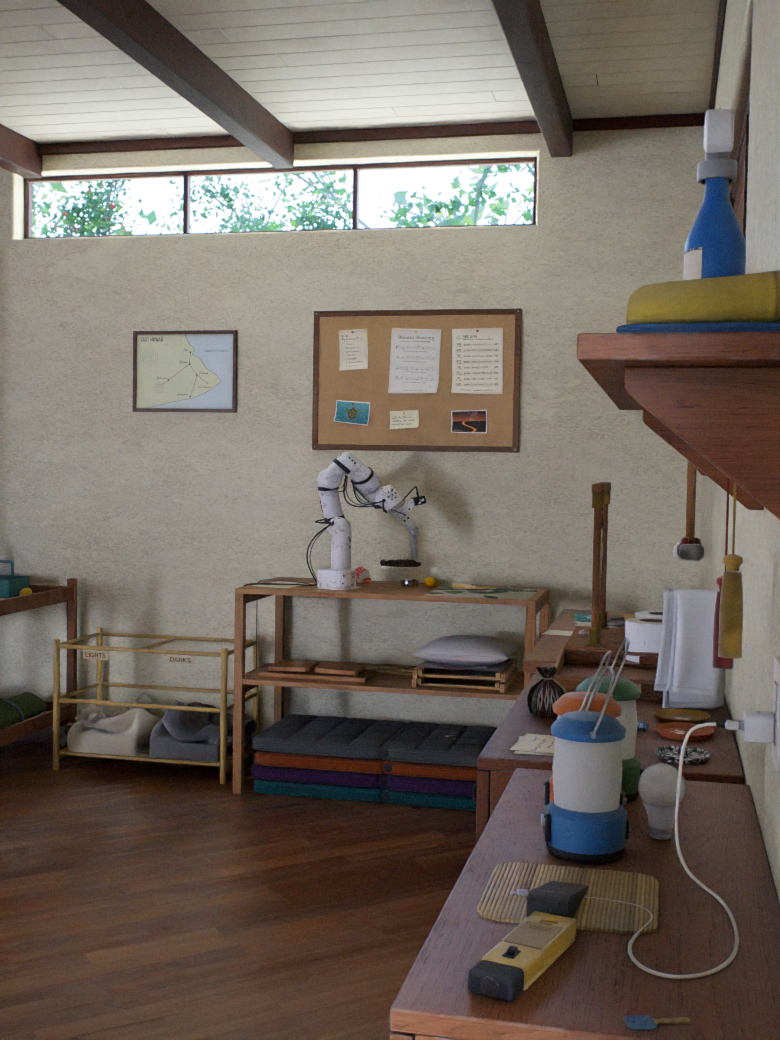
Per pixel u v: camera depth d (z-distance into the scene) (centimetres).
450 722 517.5
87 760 529.8
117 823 438.2
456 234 508.9
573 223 497.9
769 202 168.1
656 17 382.9
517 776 176.9
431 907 359.9
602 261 495.8
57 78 454.4
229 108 447.3
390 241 515.4
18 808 454.9
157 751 504.2
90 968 312.3
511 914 121.1
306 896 367.4
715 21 385.4
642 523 496.3
